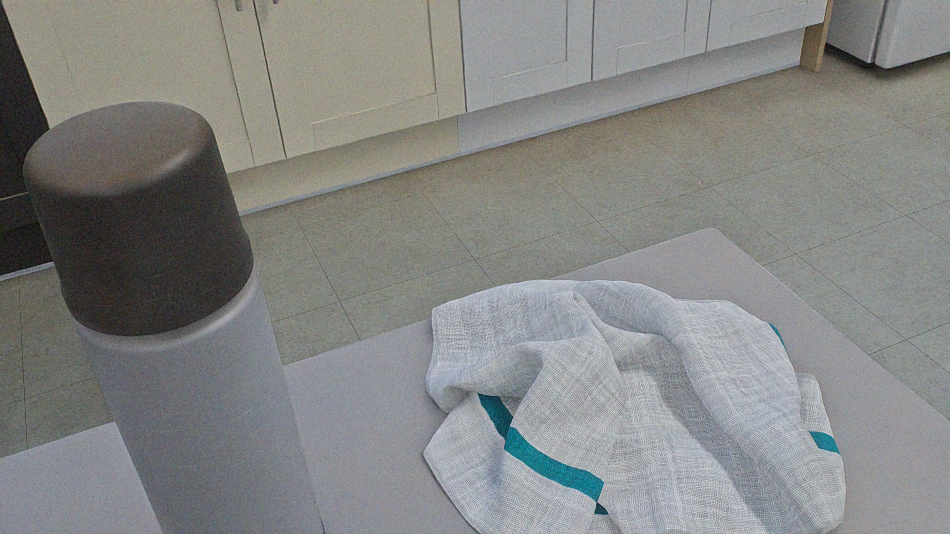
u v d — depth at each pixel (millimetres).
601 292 627
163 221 318
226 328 355
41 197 311
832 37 2609
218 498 397
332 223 2064
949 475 511
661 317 580
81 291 332
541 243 1960
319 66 1931
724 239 705
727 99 2459
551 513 489
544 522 486
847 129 2294
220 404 369
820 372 582
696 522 480
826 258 1866
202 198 327
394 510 511
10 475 546
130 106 348
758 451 499
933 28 2450
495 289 635
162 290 330
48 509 524
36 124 1741
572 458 519
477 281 1862
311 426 567
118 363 348
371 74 1992
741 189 2093
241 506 405
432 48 2014
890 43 2422
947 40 2501
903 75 2523
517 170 2212
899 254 1865
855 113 2360
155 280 327
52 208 311
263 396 388
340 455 546
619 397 549
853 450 529
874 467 519
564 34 2149
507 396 573
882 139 2245
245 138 1949
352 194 2161
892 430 540
